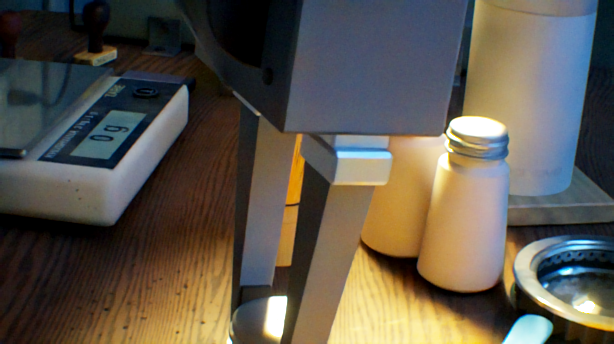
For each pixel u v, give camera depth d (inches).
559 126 31.95
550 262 29.15
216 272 28.29
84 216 29.25
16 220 30.28
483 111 32.31
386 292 27.89
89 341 24.65
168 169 34.53
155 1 46.64
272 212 18.18
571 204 32.28
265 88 14.80
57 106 32.53
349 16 14.09
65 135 31.16
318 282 15.87
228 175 34.41
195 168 34.76
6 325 24.97
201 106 40.40
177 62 45.44
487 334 26.18
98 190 28.90
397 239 29.26
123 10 46.97
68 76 35.33
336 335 25.72
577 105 32.16
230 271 28.39
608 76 48.27
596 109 43.52
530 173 32.30
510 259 30.12
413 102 14.89
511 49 31.14
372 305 27.20
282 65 14.25
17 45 46.55
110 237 29.74
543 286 28.61
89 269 27.91
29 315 25.49
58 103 32.79
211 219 31.28
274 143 17.74
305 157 15.51
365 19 14.18
